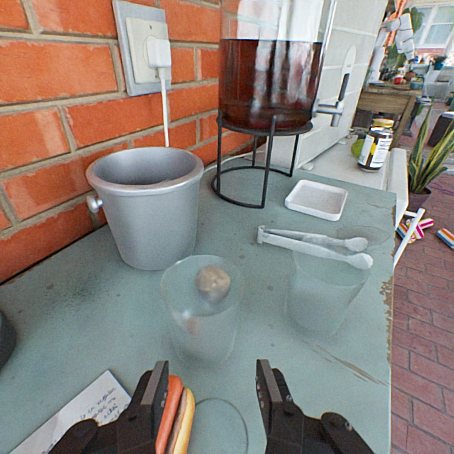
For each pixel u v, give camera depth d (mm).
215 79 640
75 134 378
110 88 405
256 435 221
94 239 433
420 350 1203
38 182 355
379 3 776
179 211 334
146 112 480
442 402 1035
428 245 1864
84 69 363
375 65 2571
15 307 319
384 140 705
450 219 2172
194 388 249
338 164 812
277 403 125
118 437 104
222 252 416
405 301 1435
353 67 804
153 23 412
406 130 4453
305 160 764
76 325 301
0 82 292
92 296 336
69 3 327
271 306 332
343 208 545
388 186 707
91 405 234
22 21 294
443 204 2381
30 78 314
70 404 234
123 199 301
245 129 469
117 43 397
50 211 383
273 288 357
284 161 727
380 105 2268
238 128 474
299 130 477
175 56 500
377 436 224
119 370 261
